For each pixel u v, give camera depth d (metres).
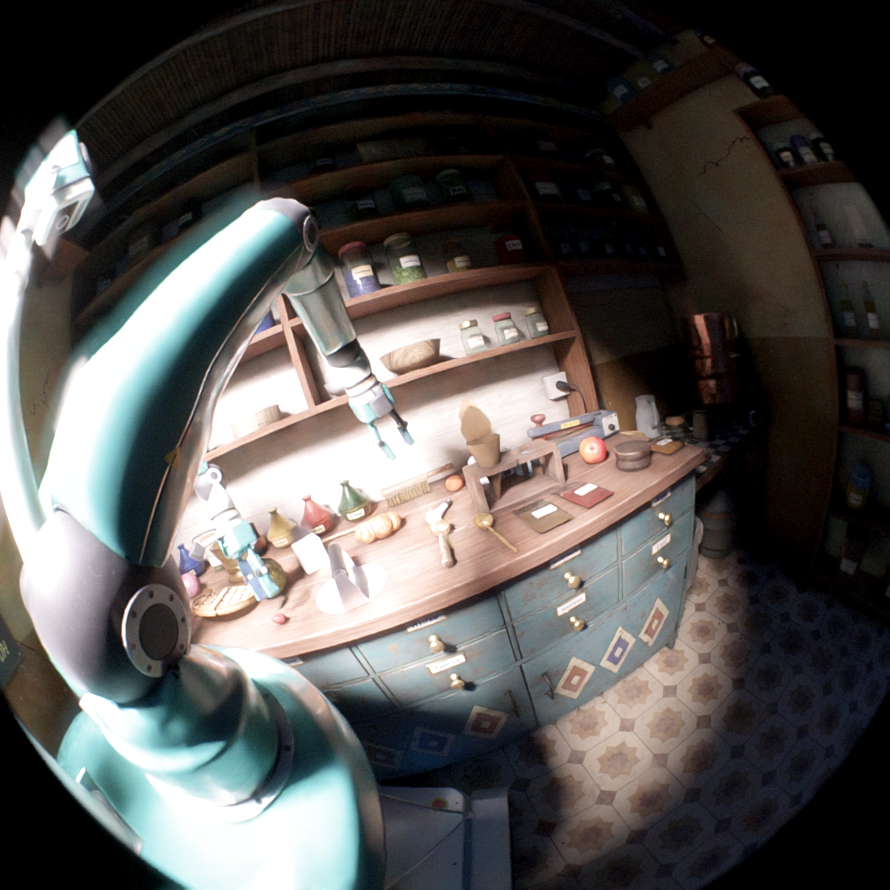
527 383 1.084
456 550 0.599
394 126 0.668
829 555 0.556
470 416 0.716
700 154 0.516
